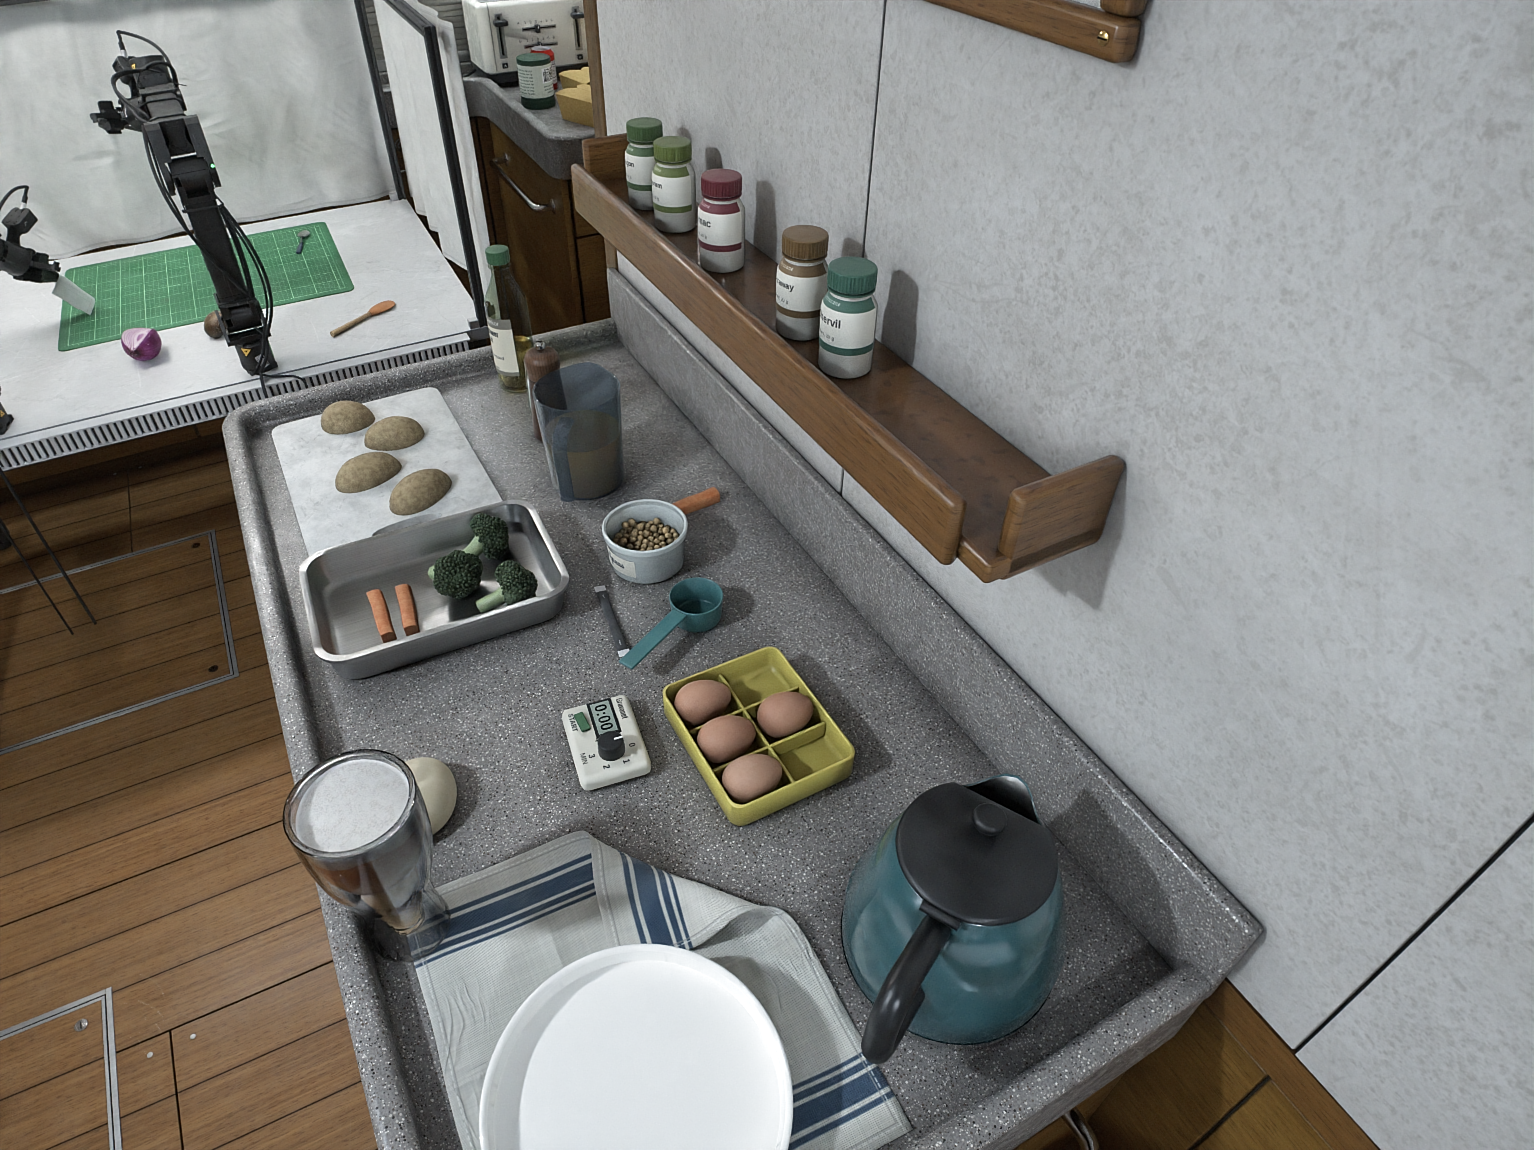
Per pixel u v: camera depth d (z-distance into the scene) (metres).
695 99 1.018
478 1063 0.668
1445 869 0.509
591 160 1.115
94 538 2.491
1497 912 0.488
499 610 0.955
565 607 1.024
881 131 0.750
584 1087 0.636
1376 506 0.482
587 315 2.448
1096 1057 0.654
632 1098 0.634
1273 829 0.615
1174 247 0.543
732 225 0.912
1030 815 0.697
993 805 0.651
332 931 0.711
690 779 0.861
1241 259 0.507
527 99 2.369
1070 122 0.580
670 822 0.826
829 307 0.759
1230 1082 0.733
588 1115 0.625
